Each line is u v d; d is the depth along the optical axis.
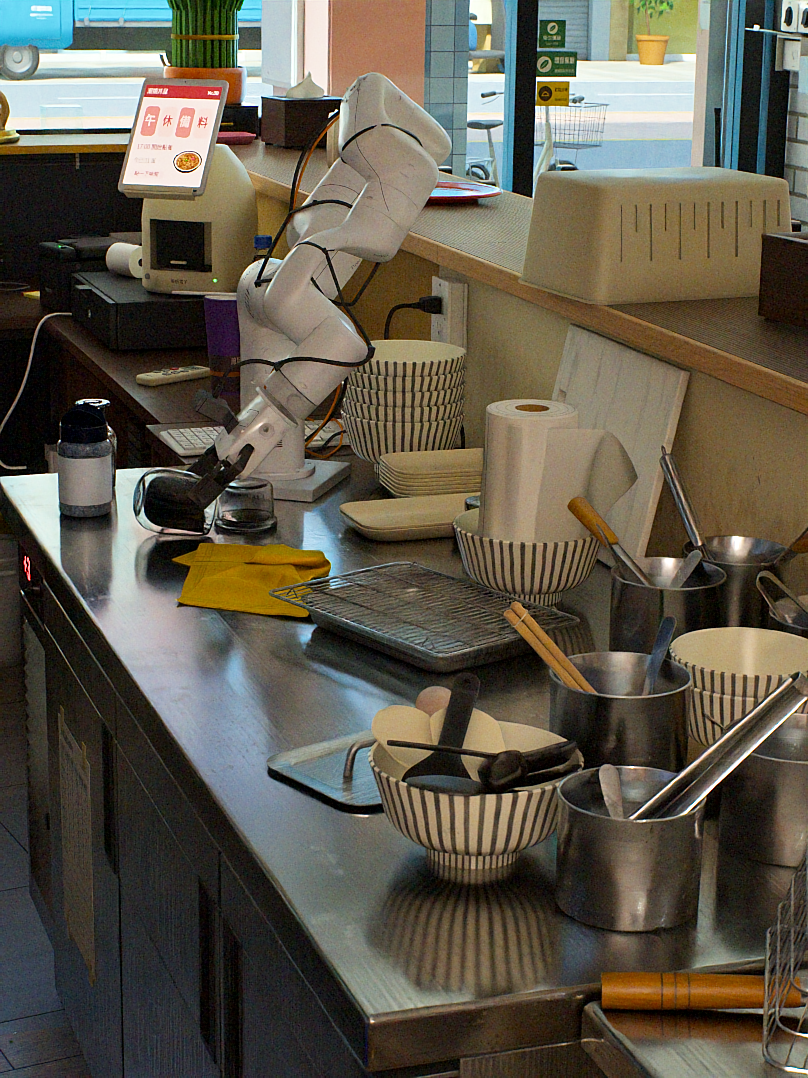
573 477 2.635
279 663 2.459
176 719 2.277
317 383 2.905
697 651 2.204
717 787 2.117
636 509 2.804
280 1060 1.950
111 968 2.715
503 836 1.873
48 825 3.104
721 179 3.002
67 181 5.172
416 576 2.675
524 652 2.493
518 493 2.636
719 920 1.826
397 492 3.136
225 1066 2.152
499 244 3.486
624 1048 1.638
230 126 5.252
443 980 1.713
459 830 1.868
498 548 2.627
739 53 5.940
